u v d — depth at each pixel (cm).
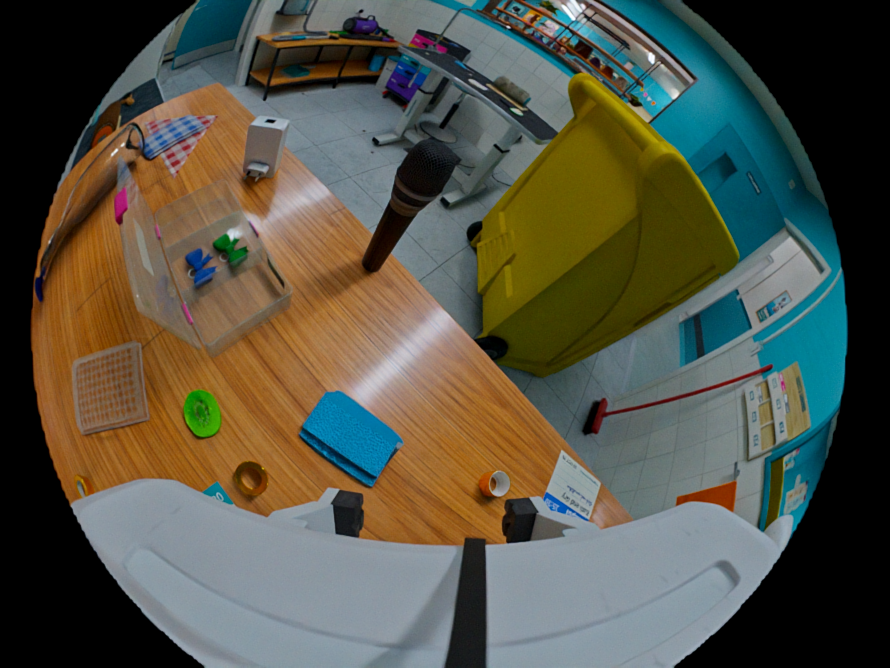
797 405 53.2
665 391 161.2
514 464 38.2
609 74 292.9
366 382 34.0
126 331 20.9
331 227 40.3
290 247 36.0
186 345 25.1
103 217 20.9
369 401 33.2
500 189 249.4
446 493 32.5
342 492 11.1
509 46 182.8
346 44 170.4
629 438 160.1
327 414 29.1
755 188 113.0
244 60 141.3
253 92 169.1
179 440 21.0
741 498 59.8
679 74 214.2
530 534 10.0
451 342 41.7
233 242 31.6
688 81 206.6
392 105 242.0
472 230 185.4
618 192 85.4
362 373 34.2
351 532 9.9
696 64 92.6
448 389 38.5
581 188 104.1
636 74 552.9
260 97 169.9
